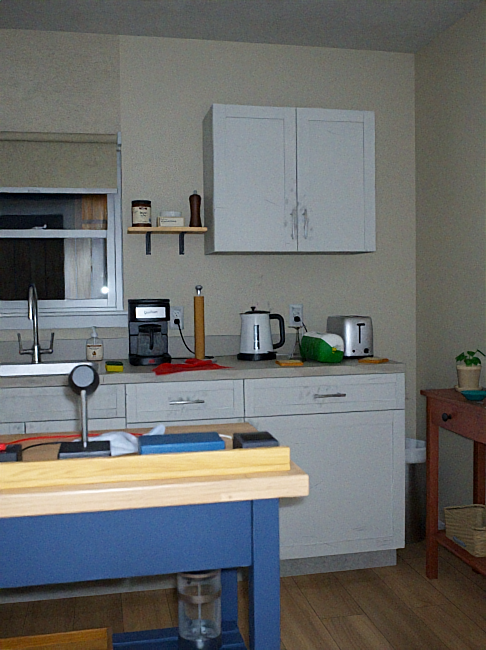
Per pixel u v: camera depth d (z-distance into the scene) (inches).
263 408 108.16
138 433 60.39
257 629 47.20
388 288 137.64
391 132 136.45
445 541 107.44
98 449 46.13
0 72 120.99
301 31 124.54
